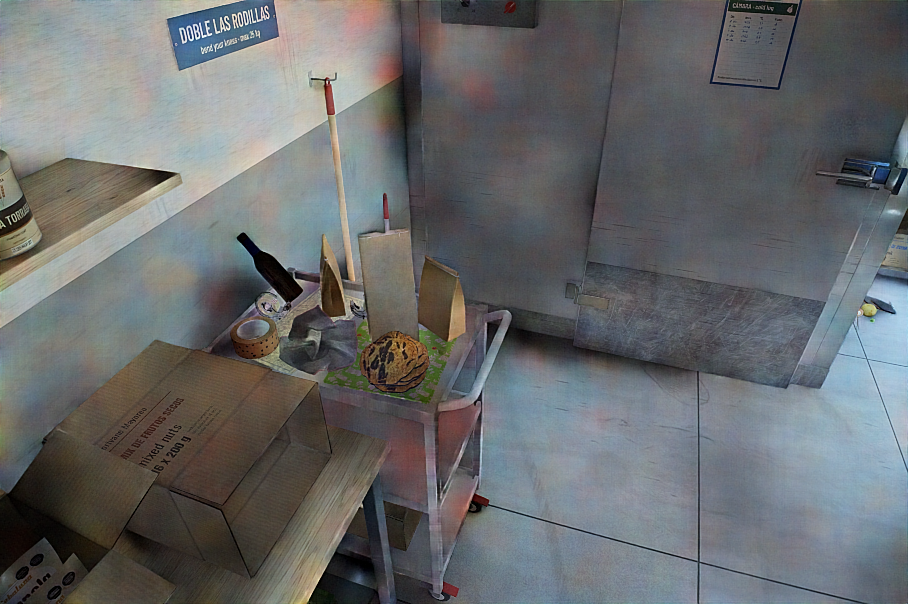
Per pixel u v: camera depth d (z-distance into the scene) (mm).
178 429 951
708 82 1911
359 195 2173
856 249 2119
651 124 2053
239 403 1002
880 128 1807
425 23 2184
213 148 1372
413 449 1591
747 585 1769
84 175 931
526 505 2032
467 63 2220
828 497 2033
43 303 1015
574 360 2676
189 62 1238
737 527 1943
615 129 2106
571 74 2117
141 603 701
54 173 941
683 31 1850
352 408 1720
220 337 1422
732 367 2510
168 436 938
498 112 2292
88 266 1096
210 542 915
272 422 965
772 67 1800
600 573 1817
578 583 1790
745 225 2143
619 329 2596
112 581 719
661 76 1951
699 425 2336
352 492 1100
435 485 1348
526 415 2392
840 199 1974
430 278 1422
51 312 1034
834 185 1955
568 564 1844
